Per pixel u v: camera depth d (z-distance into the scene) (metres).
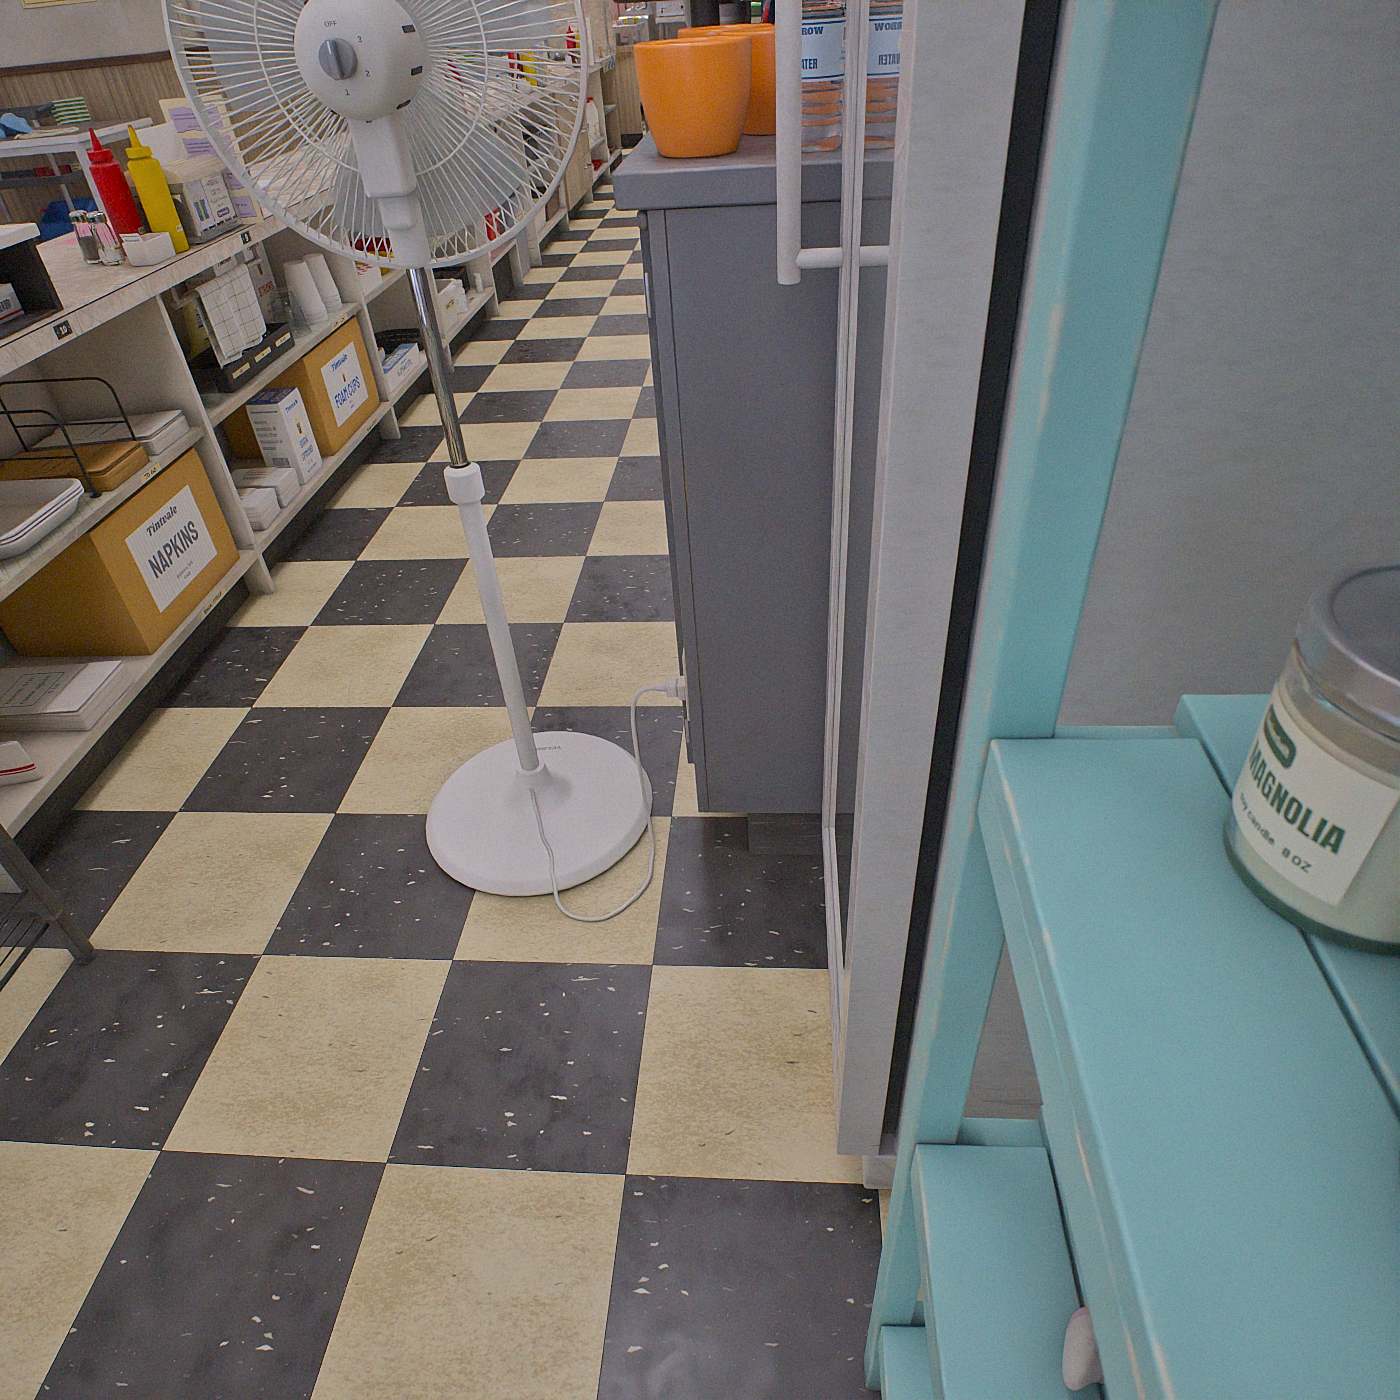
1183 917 0.304
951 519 0.528
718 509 1.128
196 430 1.990
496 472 2.774
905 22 0.413
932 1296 0.527
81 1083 1.253
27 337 1.494
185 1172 1.148
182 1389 0.962
